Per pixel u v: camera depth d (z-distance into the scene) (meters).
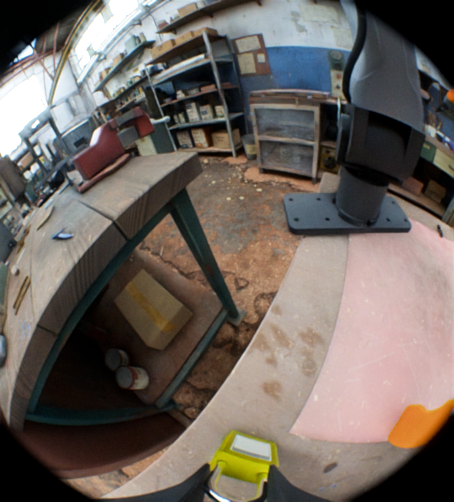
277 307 0.148
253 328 0.868
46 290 0.145
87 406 0.316
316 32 0.519
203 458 0.070
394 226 0.152
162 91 2.101
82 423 0.184
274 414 0.091
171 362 0.659
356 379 0.087
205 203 1.637
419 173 0.993
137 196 0.215
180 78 1.783
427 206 0.764
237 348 0.818
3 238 0.336
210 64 1.270
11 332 0.111
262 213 1.389
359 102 0.066
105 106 2.747
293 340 0.127
